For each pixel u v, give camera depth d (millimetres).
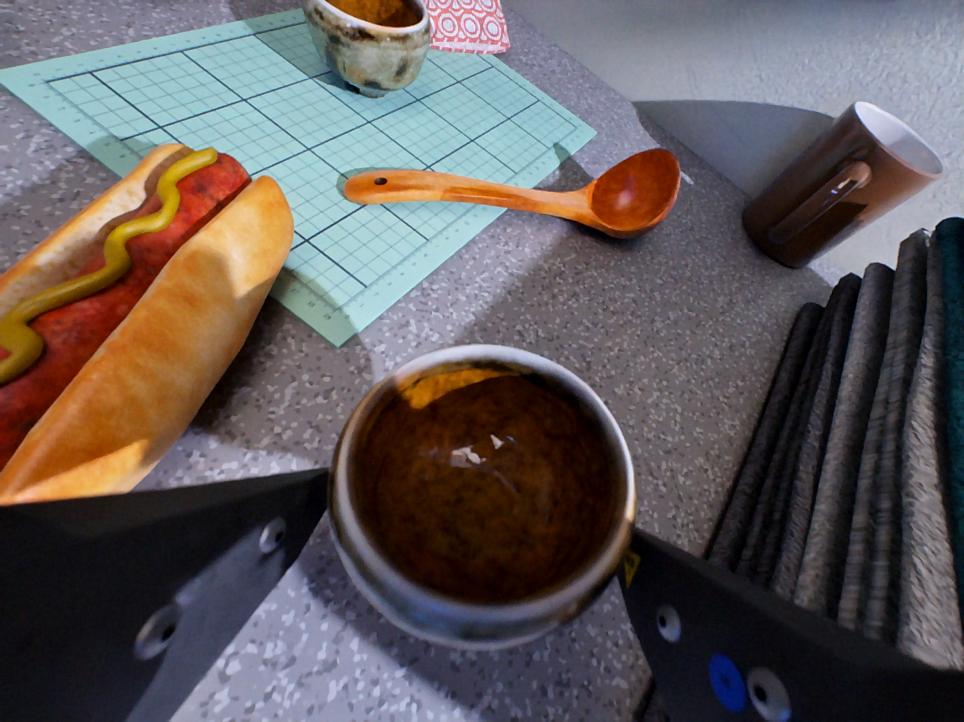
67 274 121
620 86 393
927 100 281
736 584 66
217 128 211
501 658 145
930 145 294
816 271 345
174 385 122
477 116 288
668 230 303
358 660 133
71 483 100
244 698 120
